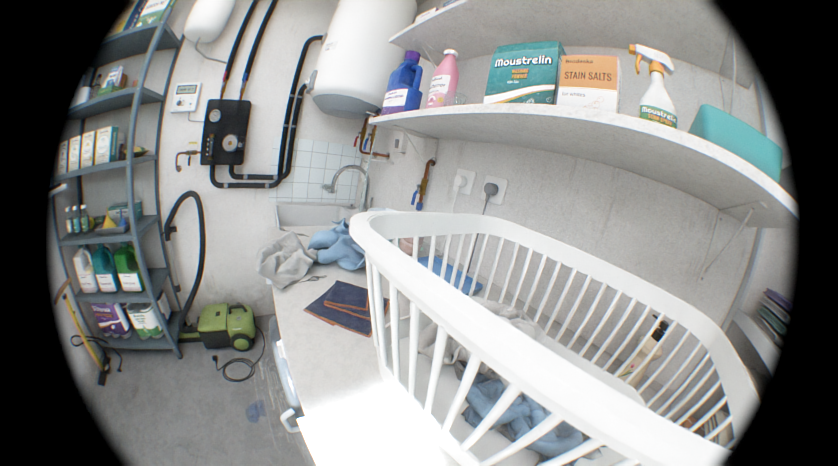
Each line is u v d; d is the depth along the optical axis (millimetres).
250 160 984
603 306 420
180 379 562
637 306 349
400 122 646
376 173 1261
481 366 256
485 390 245
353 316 405
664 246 301
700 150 108
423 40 602
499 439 205
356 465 153
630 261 370
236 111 759
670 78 202
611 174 395
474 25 454
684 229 257
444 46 623
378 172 1242
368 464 158
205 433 409
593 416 57
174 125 584
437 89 566
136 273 469
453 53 534
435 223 360
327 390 243
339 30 666
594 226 441
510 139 531
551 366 81
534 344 94
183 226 810
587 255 336
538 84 372
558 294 519
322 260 544
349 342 343
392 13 675
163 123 524
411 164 995
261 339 1135
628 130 192
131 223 395
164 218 704
